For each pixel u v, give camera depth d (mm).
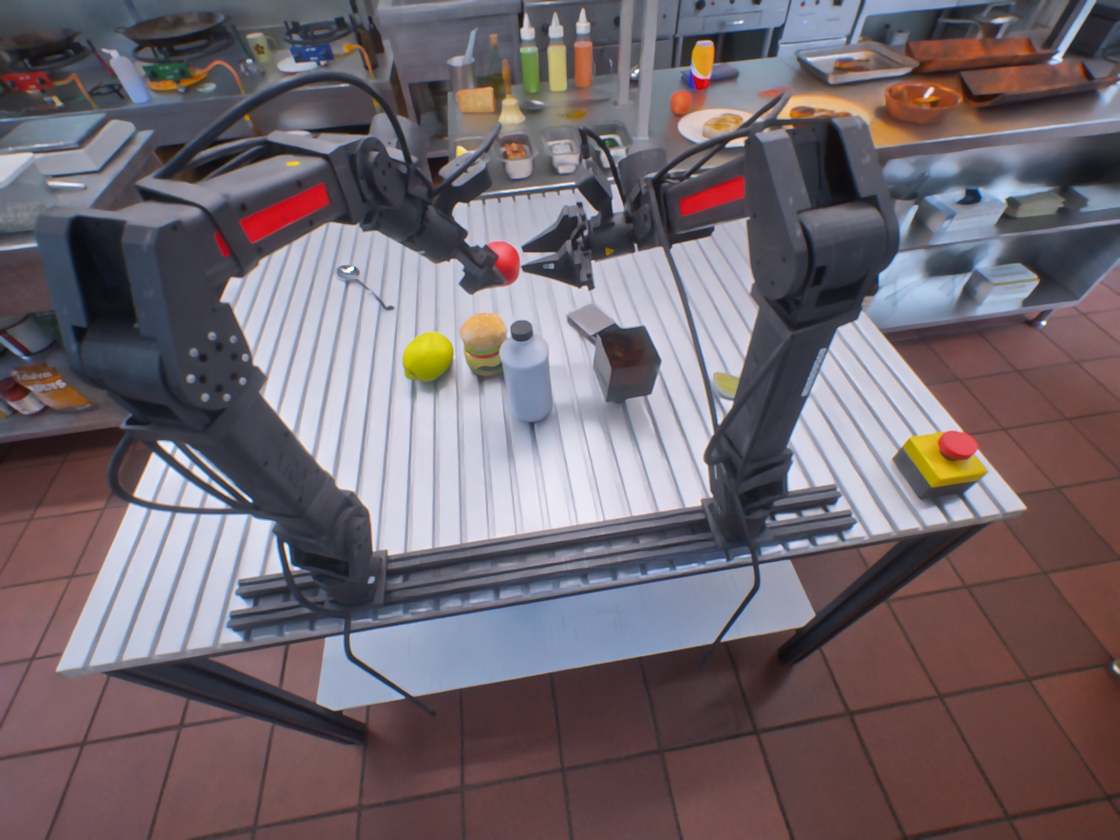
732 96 1611
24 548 1701
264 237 365
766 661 1383
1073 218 1730
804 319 383
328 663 1211
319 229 1178
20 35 2706
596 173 601
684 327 916
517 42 2694
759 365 449
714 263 1026
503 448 756
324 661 1214
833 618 1074
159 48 2704
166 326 289
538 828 1180
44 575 1636
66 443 1984
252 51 2920
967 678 1336
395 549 661
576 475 721
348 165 436
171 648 594
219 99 2616
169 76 2575
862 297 384
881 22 3489
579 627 1238
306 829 1197
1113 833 1130
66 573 1637
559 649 1208
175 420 339
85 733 1346
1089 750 1227
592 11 2554
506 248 679
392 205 501
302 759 1286
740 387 493
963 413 1885
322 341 928
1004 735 1254
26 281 1357
